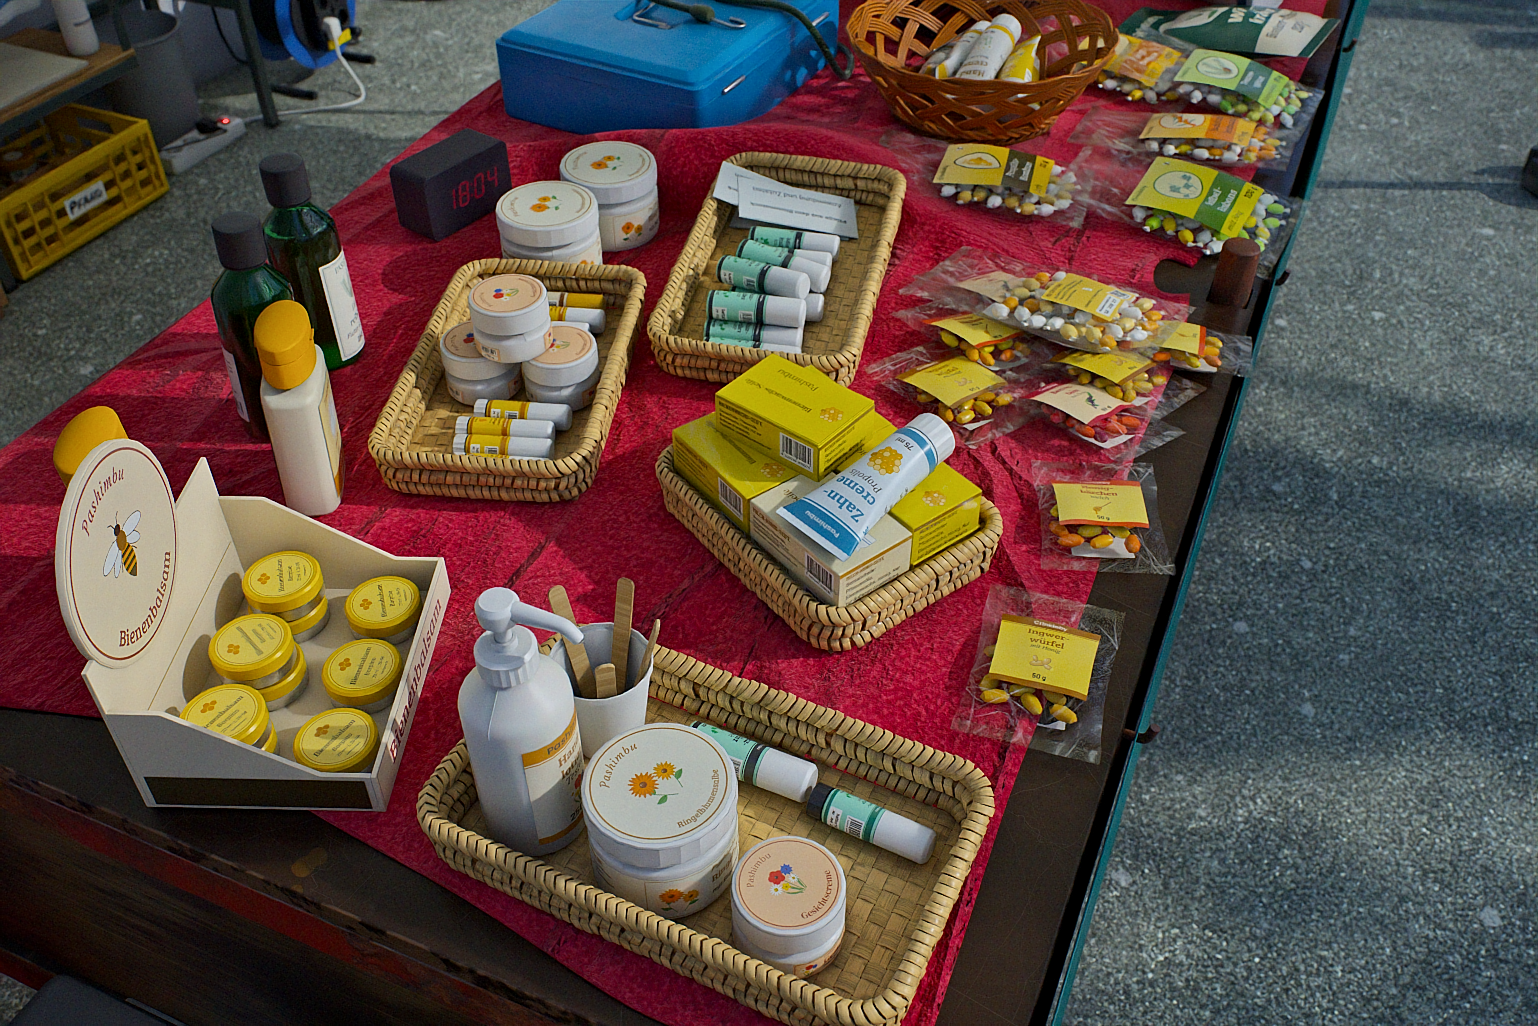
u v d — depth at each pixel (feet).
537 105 4.425
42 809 2.569
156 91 9.678
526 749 2.136
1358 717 5.971
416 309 3.659
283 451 2.891
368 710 2.568
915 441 2.707
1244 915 5.231
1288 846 5.467
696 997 2.155
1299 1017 4.917
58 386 7.831
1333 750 5.833
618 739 2.246
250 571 2.691
